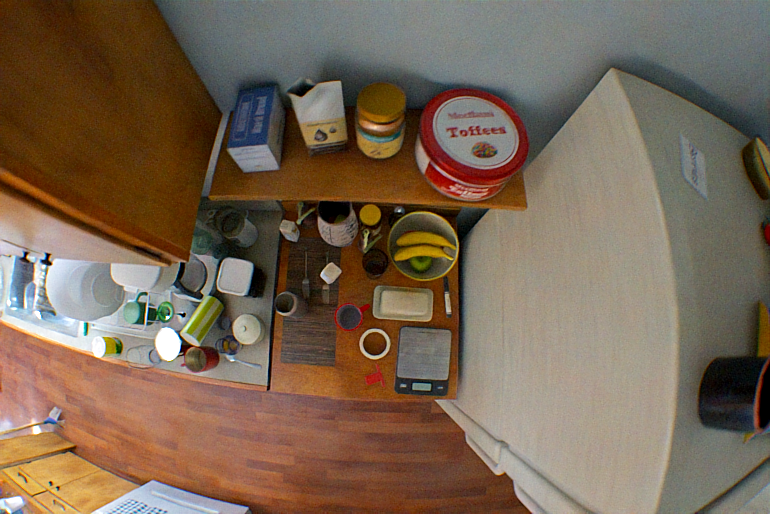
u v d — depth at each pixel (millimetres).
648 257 268
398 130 466
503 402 632
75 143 236
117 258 442
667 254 240
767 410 118
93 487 1202
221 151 544
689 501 168
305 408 1750
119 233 336
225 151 544
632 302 291
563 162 447
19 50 124
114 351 903
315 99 429
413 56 438
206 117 515
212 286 972
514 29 358
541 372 490
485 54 416
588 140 374
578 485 319
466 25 367
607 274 342
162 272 698
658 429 213
